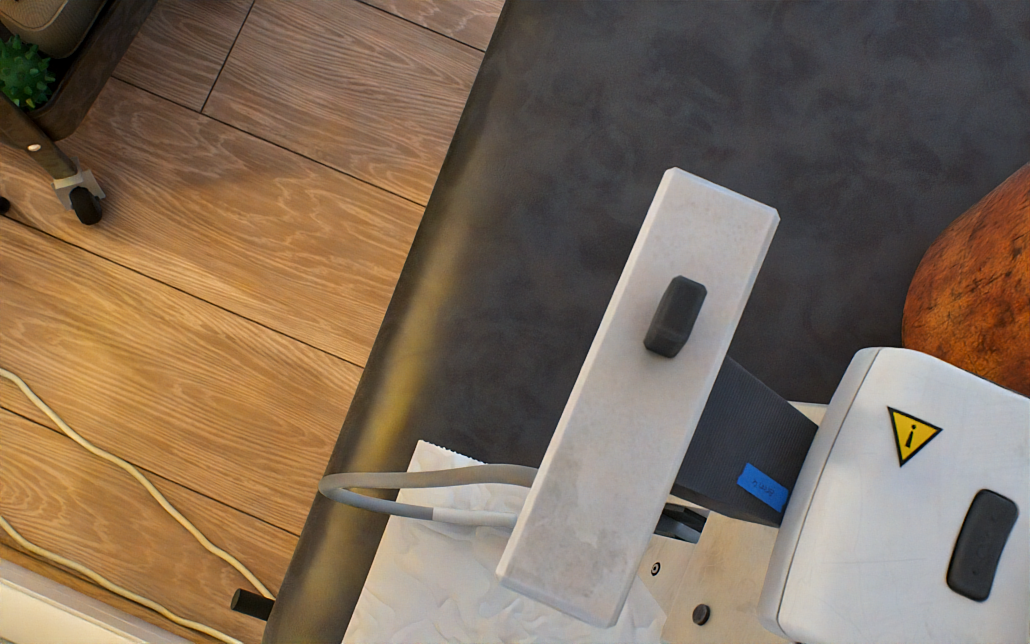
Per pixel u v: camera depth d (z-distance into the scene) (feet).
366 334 5.003
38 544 4.858
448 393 2.566
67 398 4.947
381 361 2.643
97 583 4.838
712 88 2.664
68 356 4.973
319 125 5.135
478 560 2.500
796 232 2.615
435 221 2.691
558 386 2.558
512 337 2.578
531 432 2.543
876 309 2.590
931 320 2.414
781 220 2.619
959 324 2.280
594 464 0.884
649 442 0.887
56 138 4.616
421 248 2.690
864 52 2.679
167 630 4.773
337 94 5.156
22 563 4.806
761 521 0.947
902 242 2.614
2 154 5.098
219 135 5.123
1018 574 0.913
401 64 5.180
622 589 0.869
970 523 0.907
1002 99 2.664
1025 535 0.917
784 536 0.929
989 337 2.164
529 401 2.553
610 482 0.882
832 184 2.633
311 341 4.996
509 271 2.603
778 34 2.684
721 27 2.687
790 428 0.943
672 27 2.689
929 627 0.898
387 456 2.563
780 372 2.566
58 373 4.962
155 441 4.926
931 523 0.905
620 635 2.472
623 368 0.896
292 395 4.961
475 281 2.608
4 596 4.328
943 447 0.914
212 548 4.842
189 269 5.034
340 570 2.529
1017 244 2.027
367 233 5.067
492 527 2.510
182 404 4.950
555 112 2.663
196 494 4.896
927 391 0.918
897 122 2.654
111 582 4.839
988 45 2.684
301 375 4.974
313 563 2.561
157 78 5.157
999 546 0.907
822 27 2.687
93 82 4.586
